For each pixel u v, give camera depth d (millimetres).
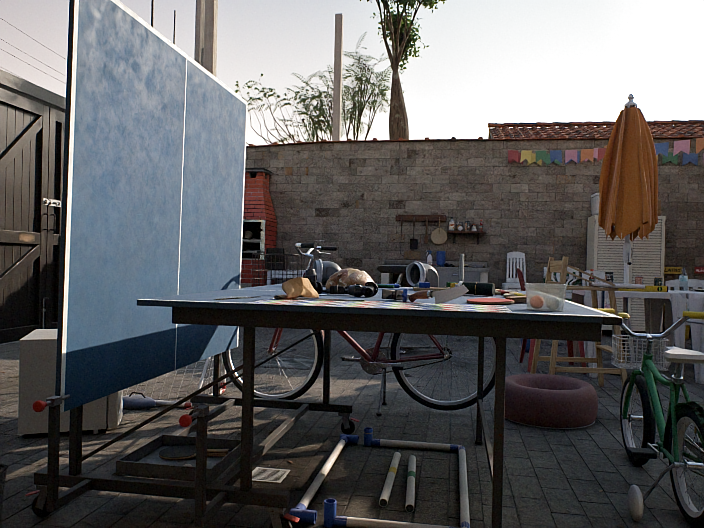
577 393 3274
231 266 3166
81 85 1853
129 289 2177
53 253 6412
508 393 3402
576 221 8158
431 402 3509
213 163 2877
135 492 1927
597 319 1555
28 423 2845
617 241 7660
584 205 8142
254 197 8499
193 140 2650
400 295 1947
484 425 2448
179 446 2261
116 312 2099
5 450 2678
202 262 2799
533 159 8210
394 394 4014
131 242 2177
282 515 1883
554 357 3993
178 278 2562
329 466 2480
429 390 4169
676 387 2234
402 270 3490
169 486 1907
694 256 7911
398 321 1732
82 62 1853
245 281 8344
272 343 3623
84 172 1886
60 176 6431
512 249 8301
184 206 2589
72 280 1849
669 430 2269
